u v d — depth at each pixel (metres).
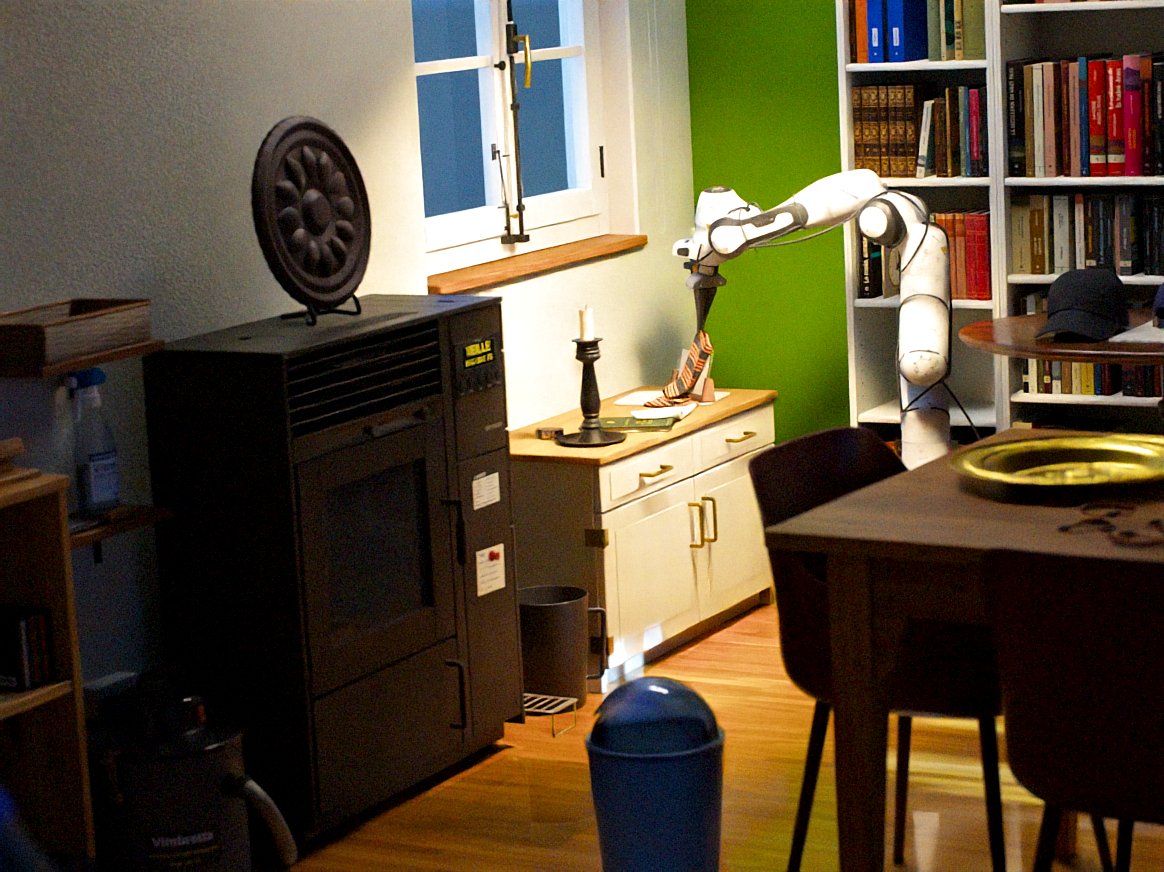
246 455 5.128
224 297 5.577
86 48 5.175
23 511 4.807
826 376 7.268
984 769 4.454
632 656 6.325
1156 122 6.470
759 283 7.314
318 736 5.200
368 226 5.573
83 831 4.868
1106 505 4.274
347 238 5.499
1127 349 5.851
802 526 4.250
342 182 5.495
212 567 5.212
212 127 5.521
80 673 4.832
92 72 5.192
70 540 4.934
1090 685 3.841
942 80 6.961
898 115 6.774
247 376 5.096
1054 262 6.696
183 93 5.435
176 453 5.206
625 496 6.266
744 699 6.144
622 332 7.046
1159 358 5.781
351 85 5.942
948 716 4.431
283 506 5.108
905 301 6.381
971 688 4.388
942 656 4.394
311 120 5.438
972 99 6.674
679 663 6.479
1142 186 6.761
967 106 6.685
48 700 4.767
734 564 6.763
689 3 7.272
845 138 6.822
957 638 4.379
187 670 5.284
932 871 4.959
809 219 6.470
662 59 7.178
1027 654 3.898
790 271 7.265
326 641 5.211
